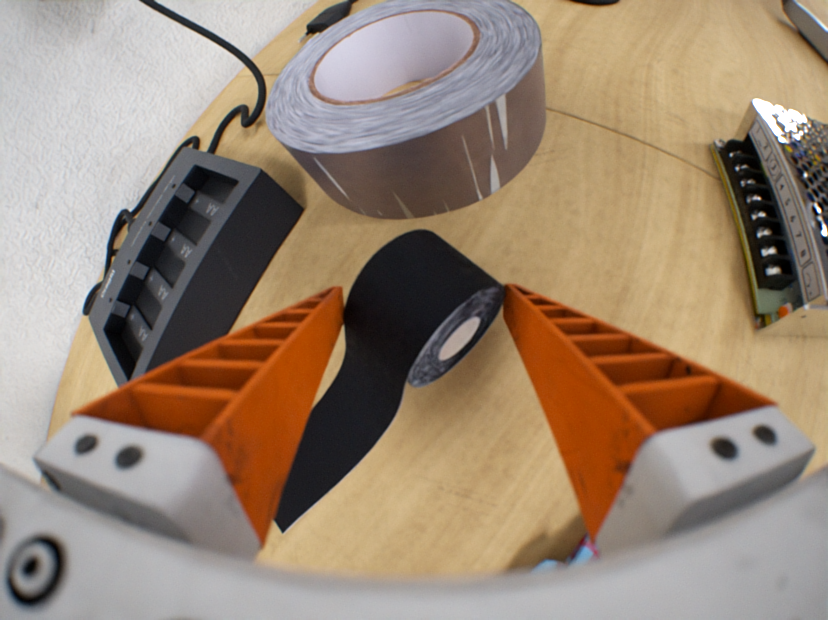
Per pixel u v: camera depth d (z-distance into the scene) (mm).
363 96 184
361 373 130
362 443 133
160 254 178
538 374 85
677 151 126
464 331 123
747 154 100
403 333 101
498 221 145
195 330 153
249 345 73
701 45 134
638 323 116
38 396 235
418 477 126
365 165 124
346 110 126
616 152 136
